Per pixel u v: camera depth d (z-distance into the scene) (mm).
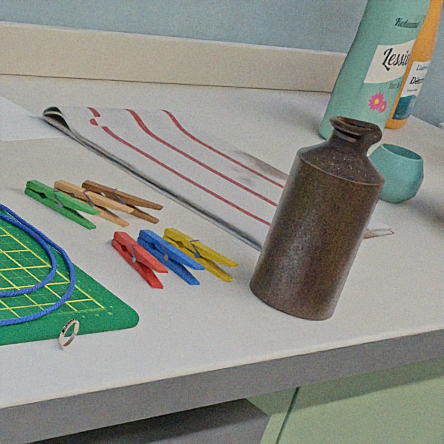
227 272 958
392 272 1067
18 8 1337
